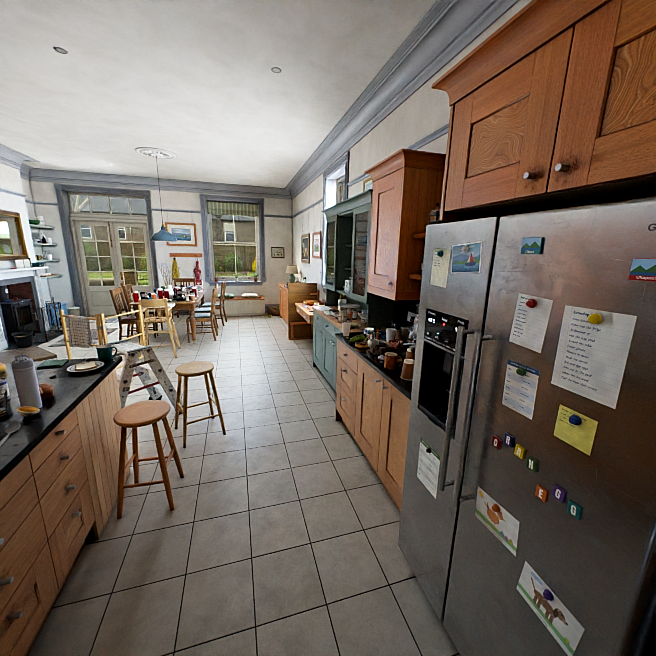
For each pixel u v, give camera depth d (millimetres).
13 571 1126
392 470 1976
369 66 2627
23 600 1170
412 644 1342
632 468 659
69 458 1462
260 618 1424
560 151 870
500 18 1775
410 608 1478
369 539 1830
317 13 2058
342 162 4309
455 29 2066
